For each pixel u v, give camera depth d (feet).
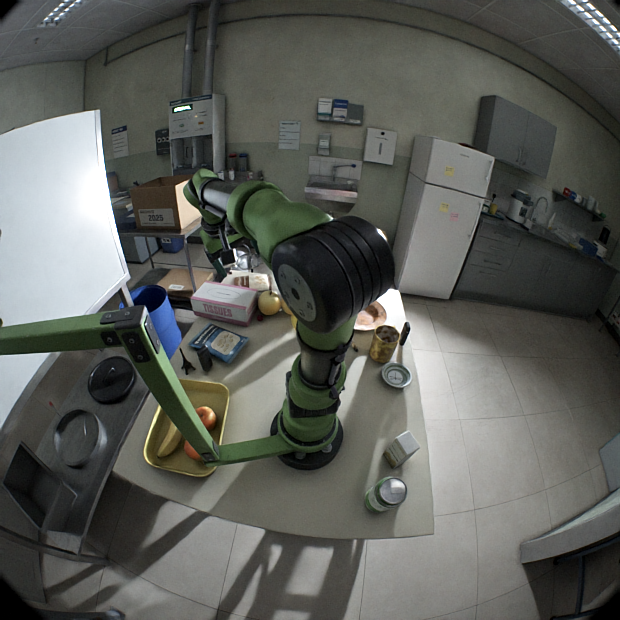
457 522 2.772
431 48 4.786
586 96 3.654
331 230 0.578
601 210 6.149
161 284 5.819
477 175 5.356
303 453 1.625
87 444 2.518
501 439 3.986
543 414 4.314
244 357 2.520
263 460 1.705
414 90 5.803
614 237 6.534
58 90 4.149
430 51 4.862
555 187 6.429
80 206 1.881
